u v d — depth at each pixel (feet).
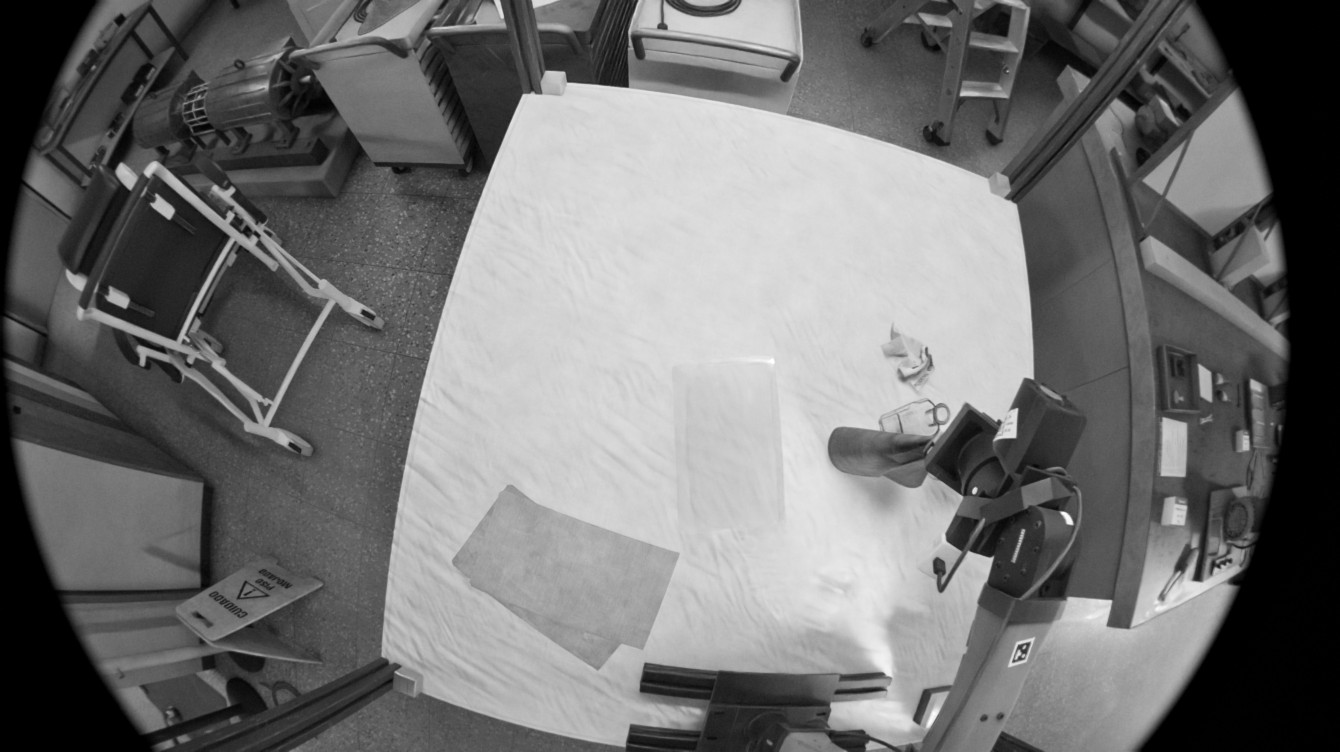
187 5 7.657
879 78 6.706
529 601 2.260
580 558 2.331
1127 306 2.974
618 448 2.492
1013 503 0.934
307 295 5.660
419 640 2.175
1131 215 2.967
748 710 1.937
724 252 2.781
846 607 2.248
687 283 2.729
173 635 3.344
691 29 3.706
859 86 6.625
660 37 3.177
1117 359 3.129
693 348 2.632
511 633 2.215
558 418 2.531
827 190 2.906
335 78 4.038
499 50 3.761
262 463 5.030
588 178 2.910
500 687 2.118
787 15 3.806
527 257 2.770
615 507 2.412
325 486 4.998
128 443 3.875
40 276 5.129
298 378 5.353
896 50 6.952
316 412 5.242
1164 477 2.280
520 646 2.195
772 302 2.703
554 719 2.071
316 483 5.002
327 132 5.833
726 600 2.278
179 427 5.090
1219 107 1.458
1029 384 1.032
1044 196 4.509
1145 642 3.919
